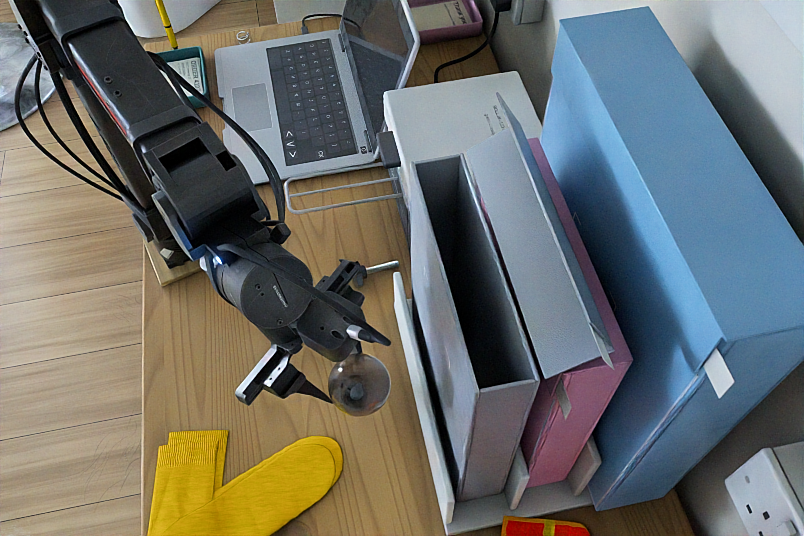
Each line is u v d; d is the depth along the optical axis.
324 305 0.600
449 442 0.745
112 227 1.960
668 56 0.577
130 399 1.669
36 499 1.543
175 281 0.967
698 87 0.556
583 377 0.544
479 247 0.650
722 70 0.591
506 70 1.208
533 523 0.766
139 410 1.653
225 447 0.832
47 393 1.684
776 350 0.463
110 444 1.608
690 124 0.534
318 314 0.596
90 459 1.590
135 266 1.884
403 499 0.794
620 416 0.643
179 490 0.802
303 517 0.786
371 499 0.795
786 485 0.543
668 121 0.536
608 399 0.597
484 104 0.924
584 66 0.573
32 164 2.102
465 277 0.748
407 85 1.174
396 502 0.792
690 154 0.517
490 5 1.234
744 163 0.510
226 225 0.592
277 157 1.075
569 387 0.555
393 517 0.783
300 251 0.990
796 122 0.512
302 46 1.218
